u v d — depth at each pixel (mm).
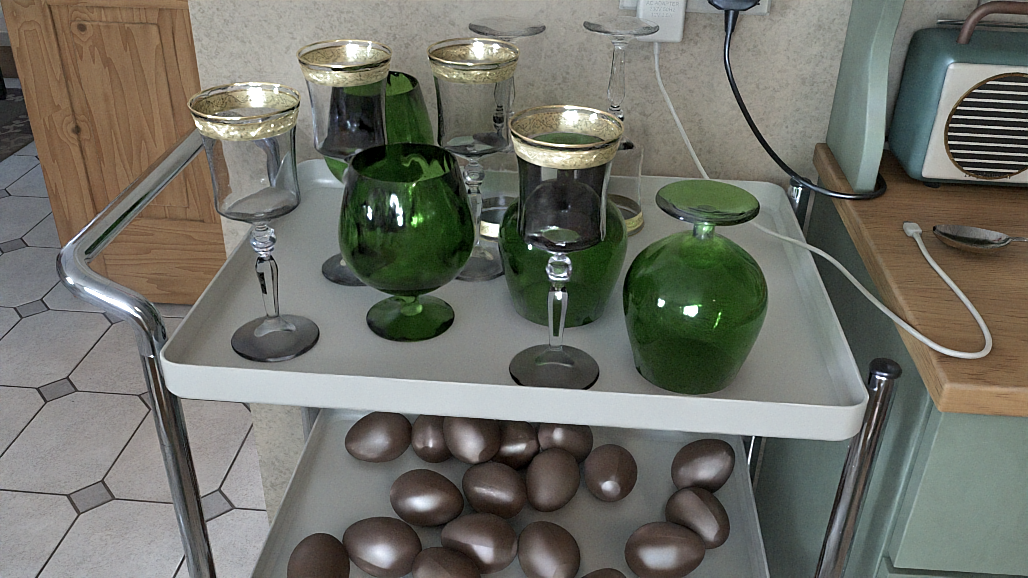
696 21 914
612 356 720
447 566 861
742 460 1058
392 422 1049
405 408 652
